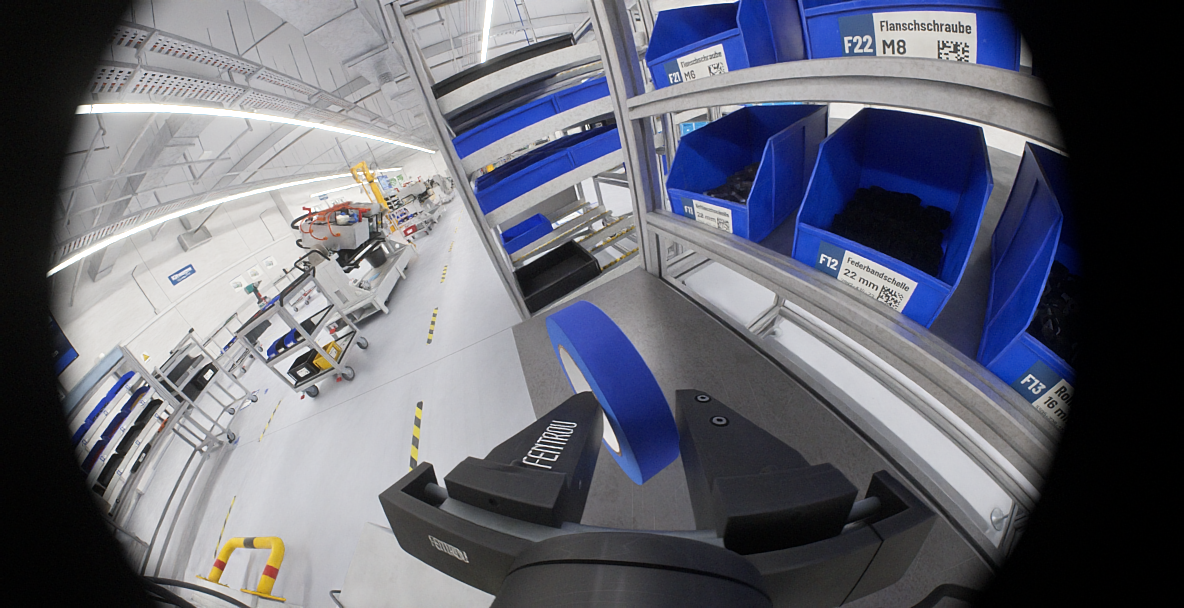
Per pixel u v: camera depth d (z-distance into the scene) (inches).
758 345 11.13
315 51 92.72
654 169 14.03
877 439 5.11
